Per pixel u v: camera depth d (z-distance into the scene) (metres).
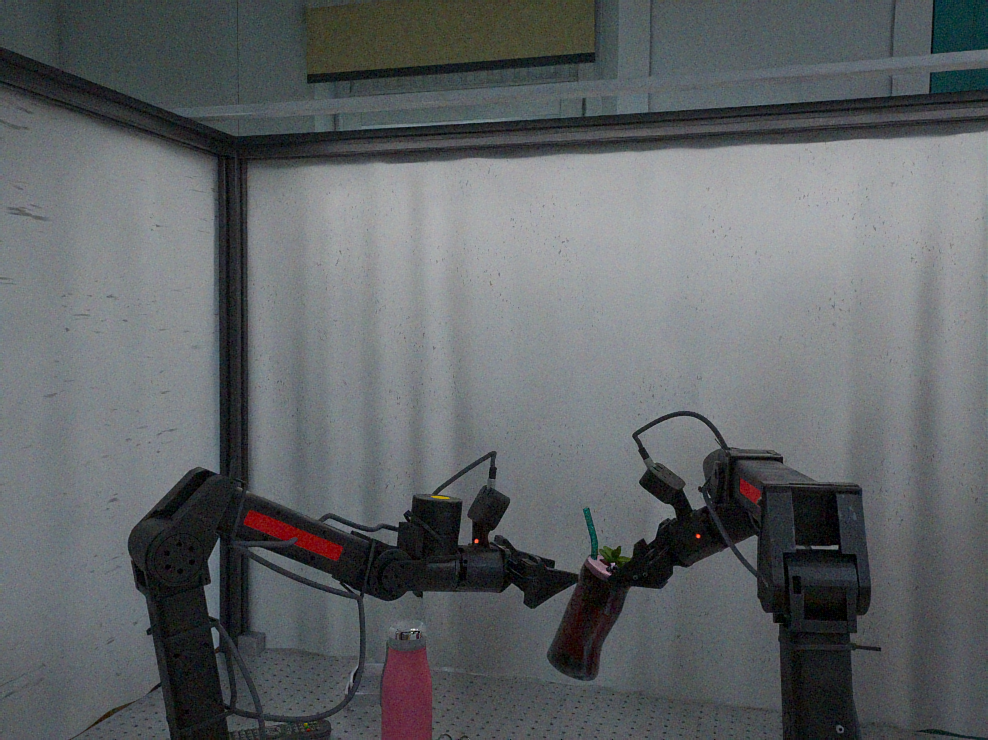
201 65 2.766
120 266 1.530
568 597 1.654
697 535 1.126
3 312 1.299
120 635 1.551
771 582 0.819
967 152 1.445
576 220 1.625
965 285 1.453
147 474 1.592
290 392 1.812
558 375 1.646
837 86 1.672
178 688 0.928
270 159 1.774
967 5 1.603
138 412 1.567
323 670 1.716
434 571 1.098
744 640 1.569
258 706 0.944
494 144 1.610
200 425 1.745
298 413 1.805
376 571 1.048
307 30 2.607
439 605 1.730
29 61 1.270
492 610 1.693
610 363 1.624
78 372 1.430
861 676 1.517
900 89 1.637
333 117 2.784
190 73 2.777
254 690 0.944
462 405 1.703
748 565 1.017
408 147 1.655
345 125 2.763
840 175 1.499
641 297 1.600
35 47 2.814
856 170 1.490
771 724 1.503
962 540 1.469
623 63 1.771
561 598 1.659
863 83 1.660
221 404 1.787
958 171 1.454
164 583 0.899
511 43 2.442
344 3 2.628
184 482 0.973
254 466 1.821
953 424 1.471
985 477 1.455
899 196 1.479
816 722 0.801
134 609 1.570
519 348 1.674
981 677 1.471
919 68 1.281
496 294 1.673
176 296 1.677
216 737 0.953
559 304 1.640
